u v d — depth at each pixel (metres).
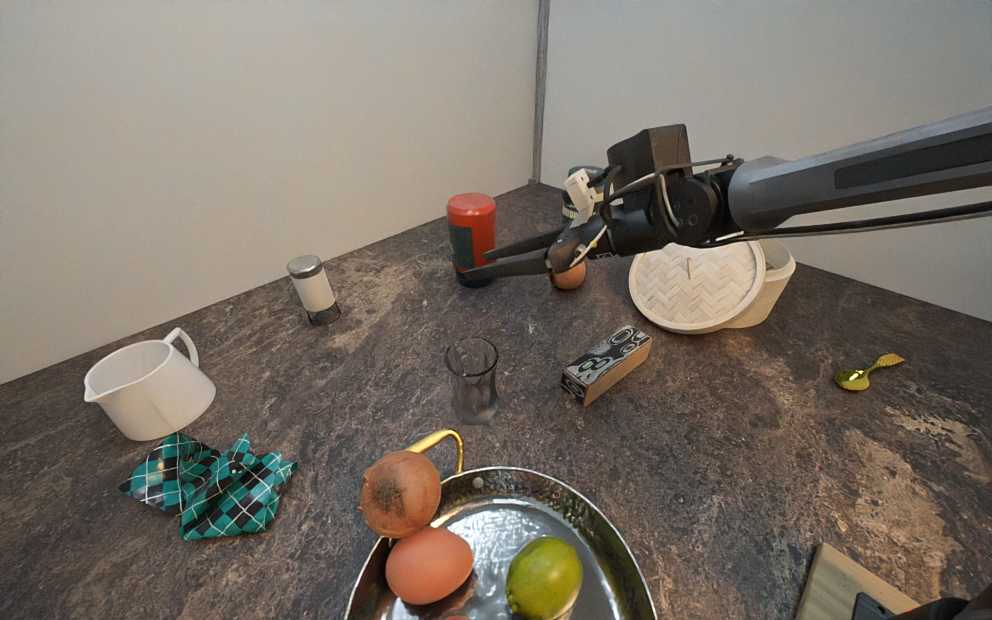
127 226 0.573
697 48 0.748
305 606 0.336
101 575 0.358
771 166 0.262
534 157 1.148
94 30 0.470
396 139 0.816
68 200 0.518
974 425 0.473
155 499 0.396
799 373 0.546
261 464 0.424
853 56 0.605
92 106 0.496
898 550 0.364
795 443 0.457
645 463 0.439
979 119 0.168
